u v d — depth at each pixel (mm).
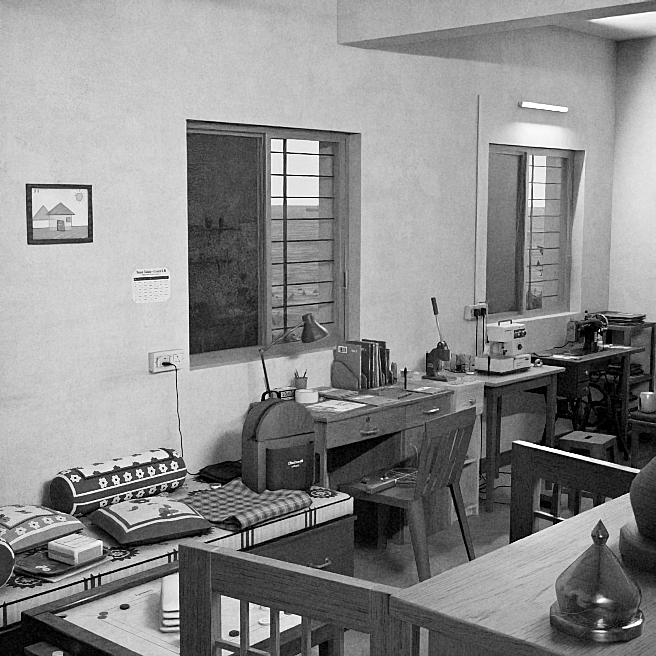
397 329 5889
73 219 4250
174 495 4500
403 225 5849
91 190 4291
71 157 4229
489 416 5735
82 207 4276
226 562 1063
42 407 4228
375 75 5565
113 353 4464
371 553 5119
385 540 5176
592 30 7031
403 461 5191
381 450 5271
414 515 4551
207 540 3926
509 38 6464
